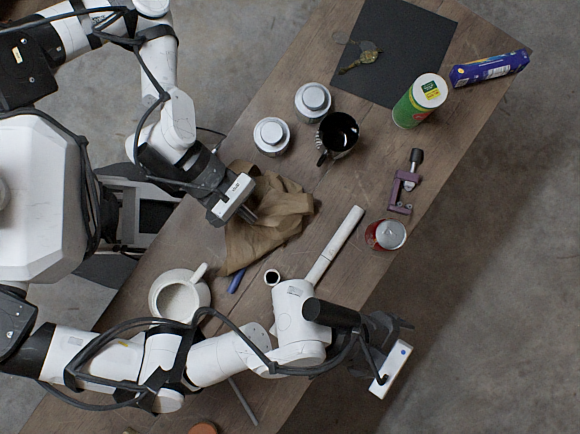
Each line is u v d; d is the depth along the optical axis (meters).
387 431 1.983
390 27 1.191
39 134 0.812
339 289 1.160
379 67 1.185
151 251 1.166
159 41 0.968
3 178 0.797
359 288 1.160
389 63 1.186
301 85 1.187
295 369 0.776
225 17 2.078
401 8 1.193
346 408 1.988
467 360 1.997
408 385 1.992
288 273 1.162
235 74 2.064
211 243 1.167
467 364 1.996
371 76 1.184
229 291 1.146
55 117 2.057
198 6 2.081
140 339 0.903
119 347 0.865
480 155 2.042
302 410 1.988
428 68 1.185
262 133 1.096
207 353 0.837
